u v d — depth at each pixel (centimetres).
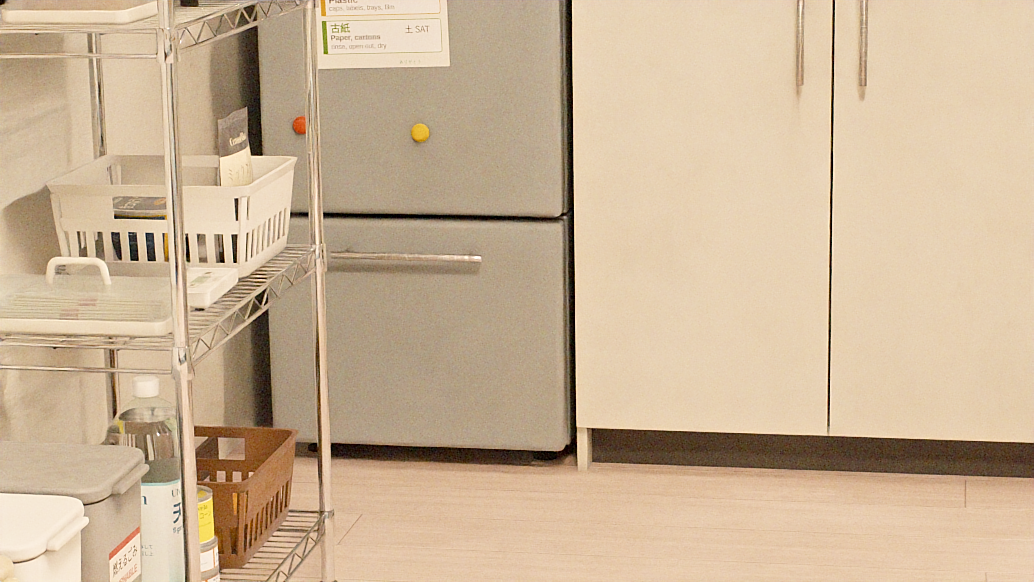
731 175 371.5
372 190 380.2
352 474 388.4
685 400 380.5
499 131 374.5
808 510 366.1
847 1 362.7
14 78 306.8
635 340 379.9
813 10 363.9
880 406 375.1
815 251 371.7
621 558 345.5
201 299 282.8
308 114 317.4
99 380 340.0
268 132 381.2
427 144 377.0
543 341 380.5
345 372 387.5
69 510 242.1
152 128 359.8
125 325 270.6
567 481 382.8
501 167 375.7
